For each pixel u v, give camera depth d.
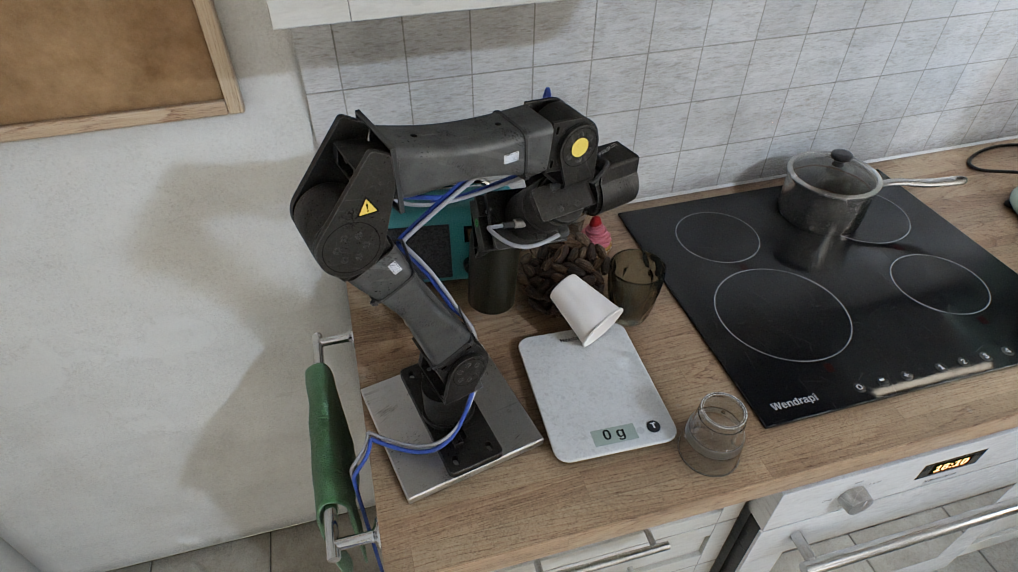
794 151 1.269
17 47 0.792
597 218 1.075
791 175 1.142
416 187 0.566
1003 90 1.311
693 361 0.939
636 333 0.982
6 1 0.757
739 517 0.998
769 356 0.938
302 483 1.591
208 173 0.983
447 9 0.590
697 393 0.896
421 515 0.762
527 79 1.011
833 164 1.130
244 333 1.217
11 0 0.758
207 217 1.033
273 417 1.398
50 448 1.282
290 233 1.095
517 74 1.000
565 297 0.909
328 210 0.547
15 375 1.140
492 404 0.868
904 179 1.143
